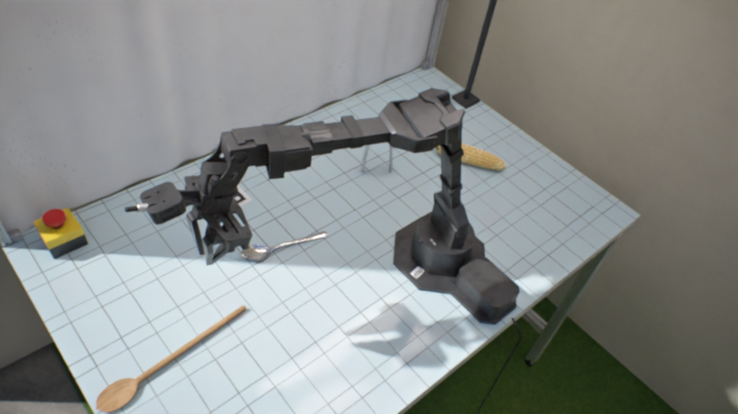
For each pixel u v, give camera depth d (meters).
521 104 1.899
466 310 1.186
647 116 1.578
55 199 1.203
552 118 1.826
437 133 0.898
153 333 1.071
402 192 1.394
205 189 0.808
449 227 1.163
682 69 1.453
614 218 1.420
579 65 1.671
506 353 2.027
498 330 1.163
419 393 1.052
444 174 1.075
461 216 1.123
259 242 1.241
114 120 1.175
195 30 1.167
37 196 1.166
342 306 1.157
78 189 1.222
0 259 1.535
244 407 0.998
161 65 1.165
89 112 1.124
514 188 1.450
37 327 1.778
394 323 1.145
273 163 0.790
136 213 1.255
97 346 1.041
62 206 1.226
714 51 1.379
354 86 1.618
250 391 1.018
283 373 1.047
